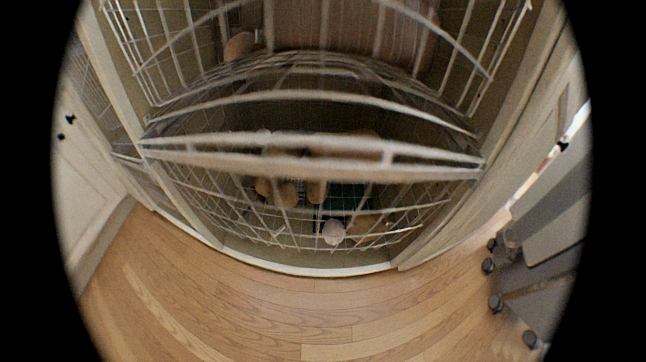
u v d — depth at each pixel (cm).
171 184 15.2
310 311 33.4
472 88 10.3
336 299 36.7
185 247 35.8
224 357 15.6
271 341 24.2
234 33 30.4
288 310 32.8
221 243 31.9
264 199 44.2
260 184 35.0
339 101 52.3
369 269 32.9
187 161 8.5
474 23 6.8
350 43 14.2
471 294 23.4
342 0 11.1
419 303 30.4
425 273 38.1
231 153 41.2
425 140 24.3
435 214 19.4
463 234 22.2
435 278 35.2
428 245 21.8
